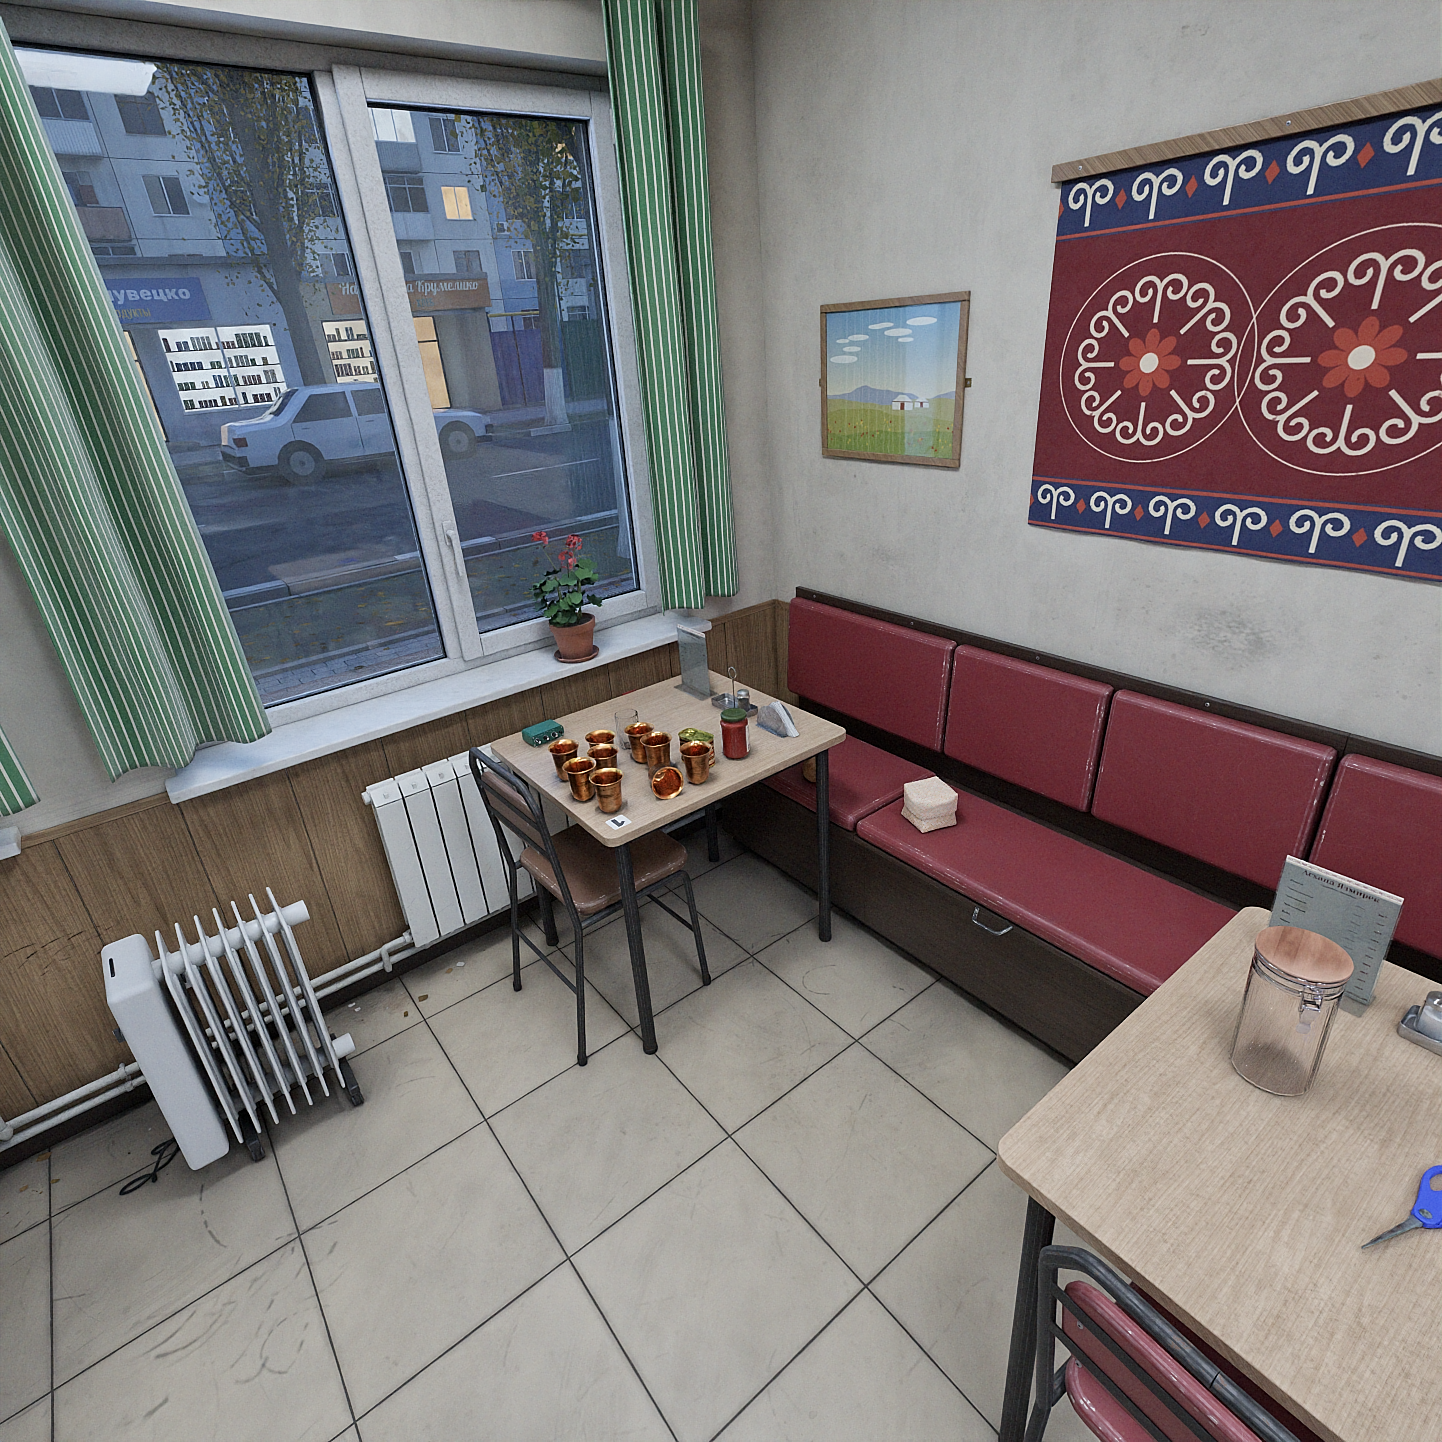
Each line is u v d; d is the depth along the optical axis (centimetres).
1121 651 211.8
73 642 182.2
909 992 242.8
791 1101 212.3
